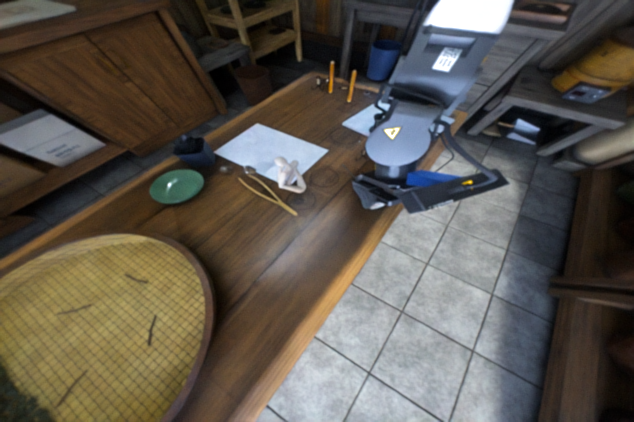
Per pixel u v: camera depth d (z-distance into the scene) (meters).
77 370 0.257
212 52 1.450
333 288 0.310
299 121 0.526
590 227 0.988
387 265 0.999
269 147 0.475
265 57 2.201
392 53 1.425
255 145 0.479
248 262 0.332
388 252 1.034
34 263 0.307
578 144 1.261
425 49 0.175
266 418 0.718
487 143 1.454
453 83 0.180
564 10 0.979
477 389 0.753
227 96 1.804
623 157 1.070
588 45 1.176
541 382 0.763
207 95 1.454
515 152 1.404
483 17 0.155
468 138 1.485
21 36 0.720
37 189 1.085
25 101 1.138
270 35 1.834
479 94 1.251
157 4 0.933
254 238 0.355
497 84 1.158
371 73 1.612
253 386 0.250
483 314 0.883
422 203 0.183
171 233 0.361
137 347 0.269
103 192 1.253
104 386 0.248
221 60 1.412
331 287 0.311
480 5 0.152
